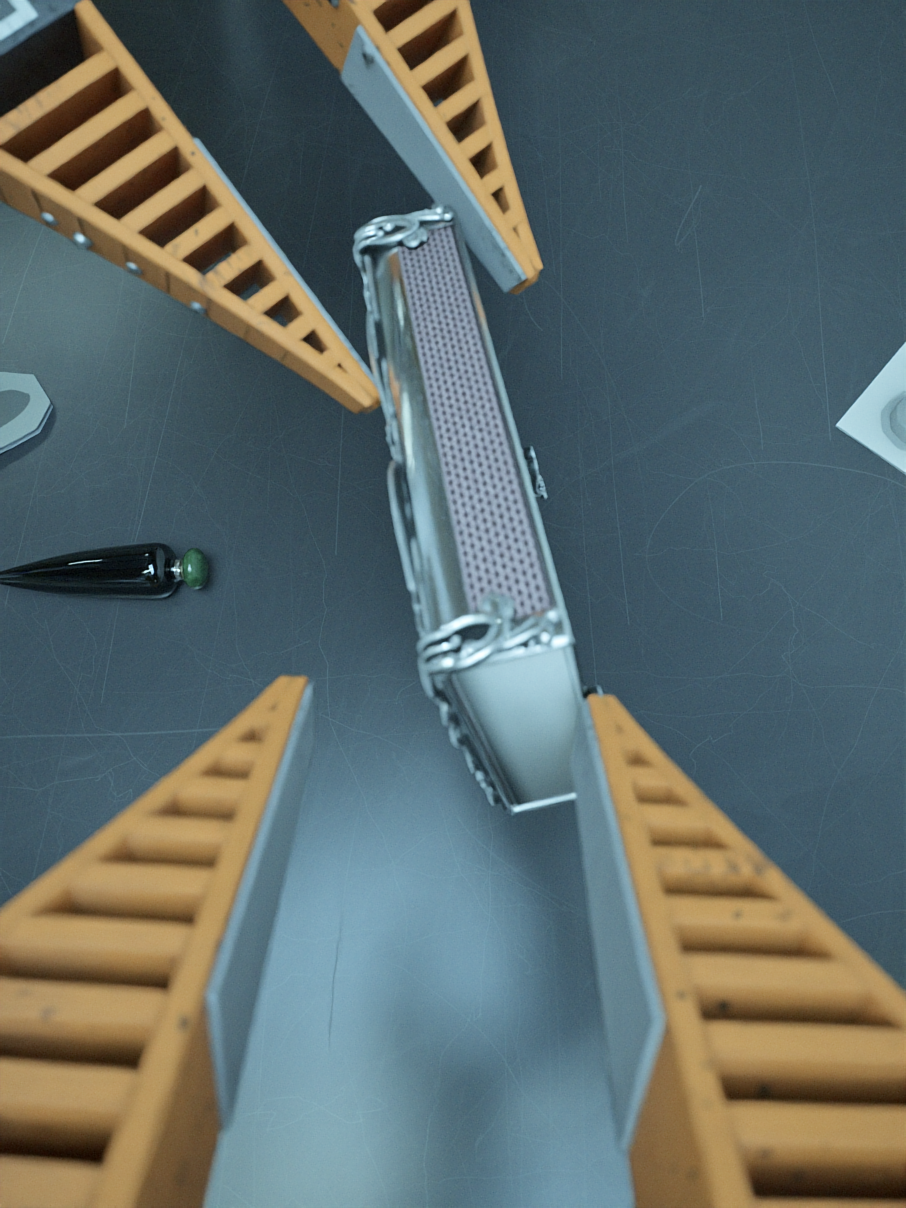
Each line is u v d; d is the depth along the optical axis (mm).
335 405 415
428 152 187
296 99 489
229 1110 90
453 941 330
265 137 478
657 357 424
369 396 184
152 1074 72
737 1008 87
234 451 407
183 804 108
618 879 101
